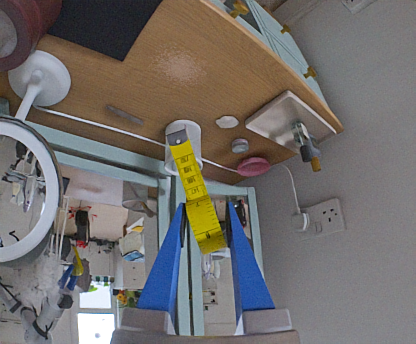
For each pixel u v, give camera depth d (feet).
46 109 1.319
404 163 1.345
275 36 1.623
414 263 1.108
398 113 1.429
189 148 0.680
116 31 0.903
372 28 1.657
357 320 1.312
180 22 0.913
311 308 1.674
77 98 1.295
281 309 0.290
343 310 1.440
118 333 0.217
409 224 1.222
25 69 0.911
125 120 1.558
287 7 2.670
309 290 1.753
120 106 1.419
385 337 1.073
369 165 1.601
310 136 1.752
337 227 1.623
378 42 1.605
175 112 1.523
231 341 0.214
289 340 0.207
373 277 1.340
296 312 1.774
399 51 1.421
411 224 1.208
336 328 1.423
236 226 0.486
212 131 1.749
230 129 1.734
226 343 0.212
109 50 0.998
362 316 1.293
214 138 1.839
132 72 1.171
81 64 1.060
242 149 1.879
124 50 1.013
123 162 1.759
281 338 0.211
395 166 1.407
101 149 1.668
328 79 2.074
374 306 1.248
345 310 1.426
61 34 0.849
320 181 1.967
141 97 1.363
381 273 1.298
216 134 1.789
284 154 2.127
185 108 1.491
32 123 1.346
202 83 1.292
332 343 1.391
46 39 0.861
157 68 1.164
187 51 1.072
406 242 1.207
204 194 0.658
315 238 1.866
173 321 0.349
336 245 1.685
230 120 1.598
